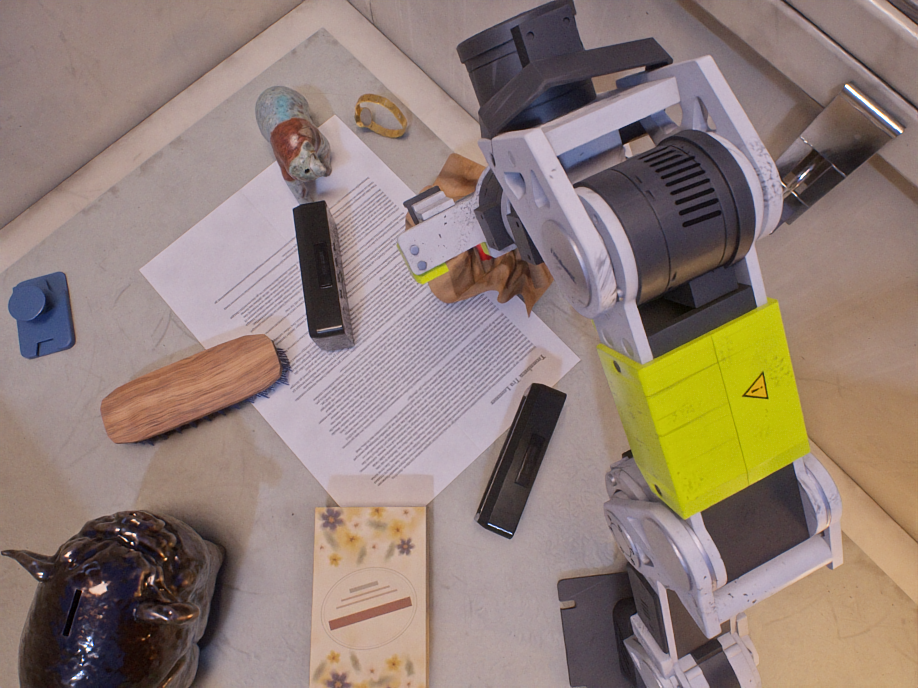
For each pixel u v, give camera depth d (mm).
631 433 276
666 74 244
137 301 683
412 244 378
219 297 683
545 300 681
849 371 519
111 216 707
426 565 607
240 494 635
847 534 624
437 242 381
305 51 757
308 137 634
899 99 307
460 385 659
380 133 728
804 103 372
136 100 710
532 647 600
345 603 571
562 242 225
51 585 455
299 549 622
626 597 601
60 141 678
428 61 723
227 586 614
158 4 639
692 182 213
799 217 441
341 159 722
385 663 559
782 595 609
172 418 609
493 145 254
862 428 561
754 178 217
